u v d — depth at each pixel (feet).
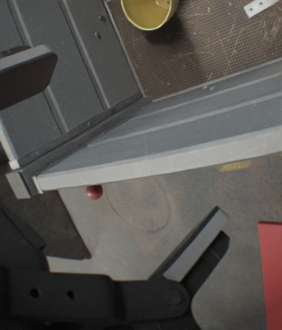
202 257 0.397
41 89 0.558
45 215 6.511
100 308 0.280
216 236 0.424
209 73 2.323
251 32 2.094
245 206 4.642
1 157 7.761
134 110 2.489
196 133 1.356
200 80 2.373
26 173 1.817
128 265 6.395
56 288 0.278
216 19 2.193
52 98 2.126
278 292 2.322
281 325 2.388
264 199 4.454
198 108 1.770
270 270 2.311
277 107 1.212
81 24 2.420
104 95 2.412
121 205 5.969
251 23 2.079
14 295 0.259
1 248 0.302
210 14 2.205
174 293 0.327
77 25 2.393
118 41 2.628
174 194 5.259
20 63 0.481
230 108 1.520
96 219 6.472
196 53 2.334
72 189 6.593
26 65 0.487
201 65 2.338
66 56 2.267
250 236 4.726
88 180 1.565
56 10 2.299
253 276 4.887
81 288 0.287
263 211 4.508
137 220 5.866
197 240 0.394
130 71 2.636
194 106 1.858
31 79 0.518
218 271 5.230
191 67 2.382
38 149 1.960
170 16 2.137
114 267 6.662
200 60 2.332
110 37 2.581
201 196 4.997
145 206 5.663
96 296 0.287
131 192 5.742
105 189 6.070
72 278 0.291
